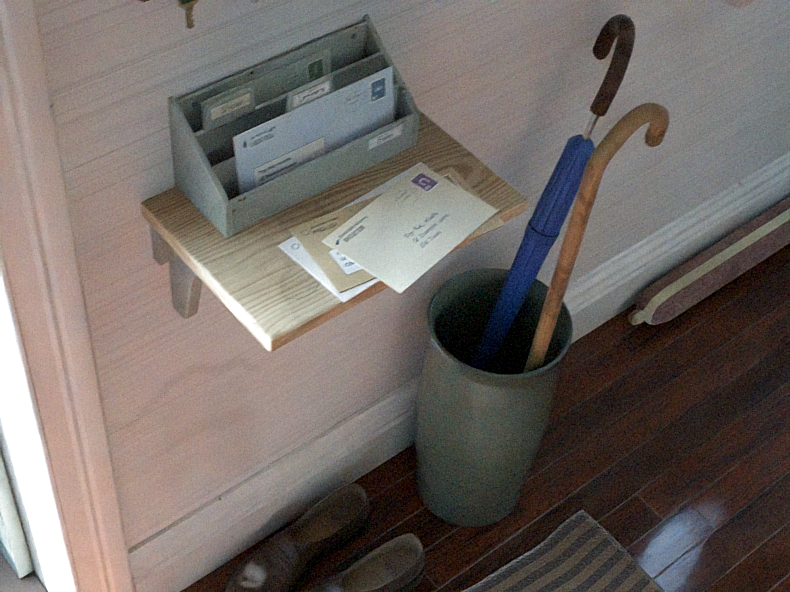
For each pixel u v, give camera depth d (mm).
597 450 2280
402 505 2174
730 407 2367
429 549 2119
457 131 1767
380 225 1422
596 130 2026
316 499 2149
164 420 1742
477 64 1697
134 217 1444
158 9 1274
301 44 1445
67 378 1514
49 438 1578
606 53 1810
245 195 1379
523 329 2033
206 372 1735
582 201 1569
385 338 2002
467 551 2121
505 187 1489
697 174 2391
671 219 2444
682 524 2186
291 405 1942
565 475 2238
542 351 1831
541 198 1860
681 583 2108
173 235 1401
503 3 1649
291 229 1412
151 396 1686
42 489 1680
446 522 2157
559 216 1846
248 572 2023
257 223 1421
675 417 2342
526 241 1885
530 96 1834
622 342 2458
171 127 1385
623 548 2133
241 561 2081
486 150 1848
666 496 2223
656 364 2426
